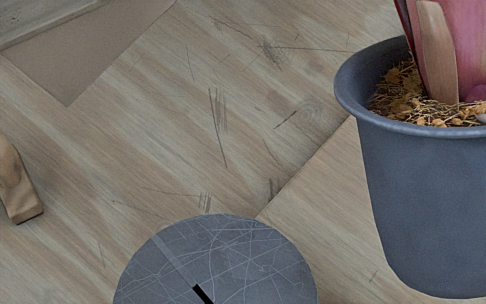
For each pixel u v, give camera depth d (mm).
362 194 764
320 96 846
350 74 530
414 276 531
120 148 845
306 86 851
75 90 871
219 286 597
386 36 862
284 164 825
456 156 482
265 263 600
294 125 837
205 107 852
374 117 486
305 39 869
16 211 811
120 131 851
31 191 817
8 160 783
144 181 831
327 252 748
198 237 611
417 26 493
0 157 774
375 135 501
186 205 819
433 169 489
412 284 536
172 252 609
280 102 847
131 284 603
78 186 835
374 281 736
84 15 901
